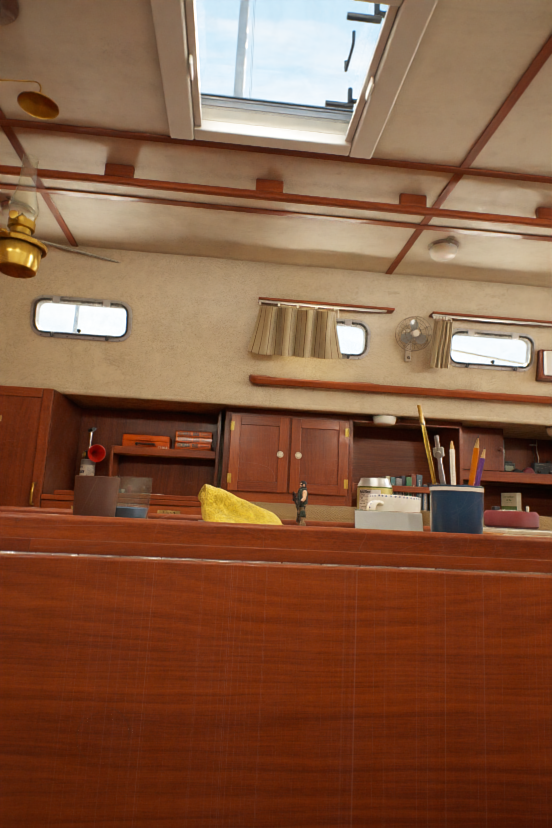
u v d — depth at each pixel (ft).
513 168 6.145
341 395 8.982
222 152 6.115
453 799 2.200
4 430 8.051
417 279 9.043
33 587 2.180
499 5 4.201
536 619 2.354
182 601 2.226
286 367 8.892
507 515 3.218
